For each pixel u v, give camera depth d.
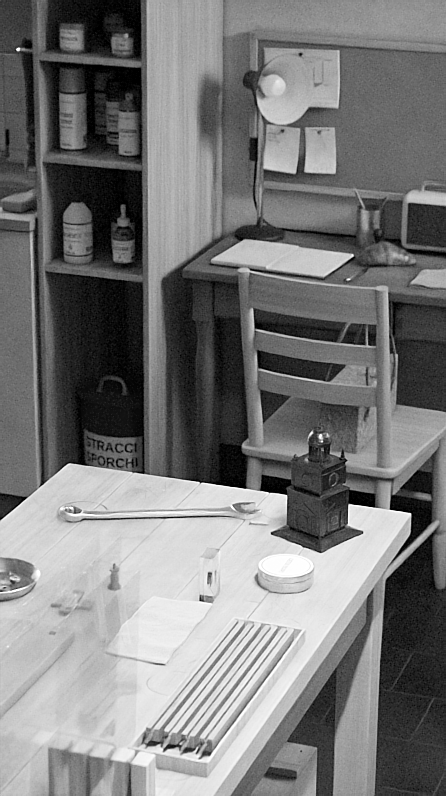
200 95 5.018
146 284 4.850
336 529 3.202
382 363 4.301
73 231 4.908
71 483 3.398
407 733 4.234
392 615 4.765
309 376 5.362
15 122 5.394
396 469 4.429
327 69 5.035
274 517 3.270
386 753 4.155
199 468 5.084
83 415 5.164
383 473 4.422
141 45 4.648
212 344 4.974
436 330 4.738
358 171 5.098
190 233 5.078
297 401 4.831
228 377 5.446
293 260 4.919
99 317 5.308
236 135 5.202
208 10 4.994
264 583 3.009
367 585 3.071
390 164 5.063
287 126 5.123
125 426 5.102
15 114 5.386
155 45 4.689
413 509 5.372
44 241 4.912
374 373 4.610
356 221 5.070
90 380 5.209
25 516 3.264
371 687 3.313
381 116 5.029
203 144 5.084
